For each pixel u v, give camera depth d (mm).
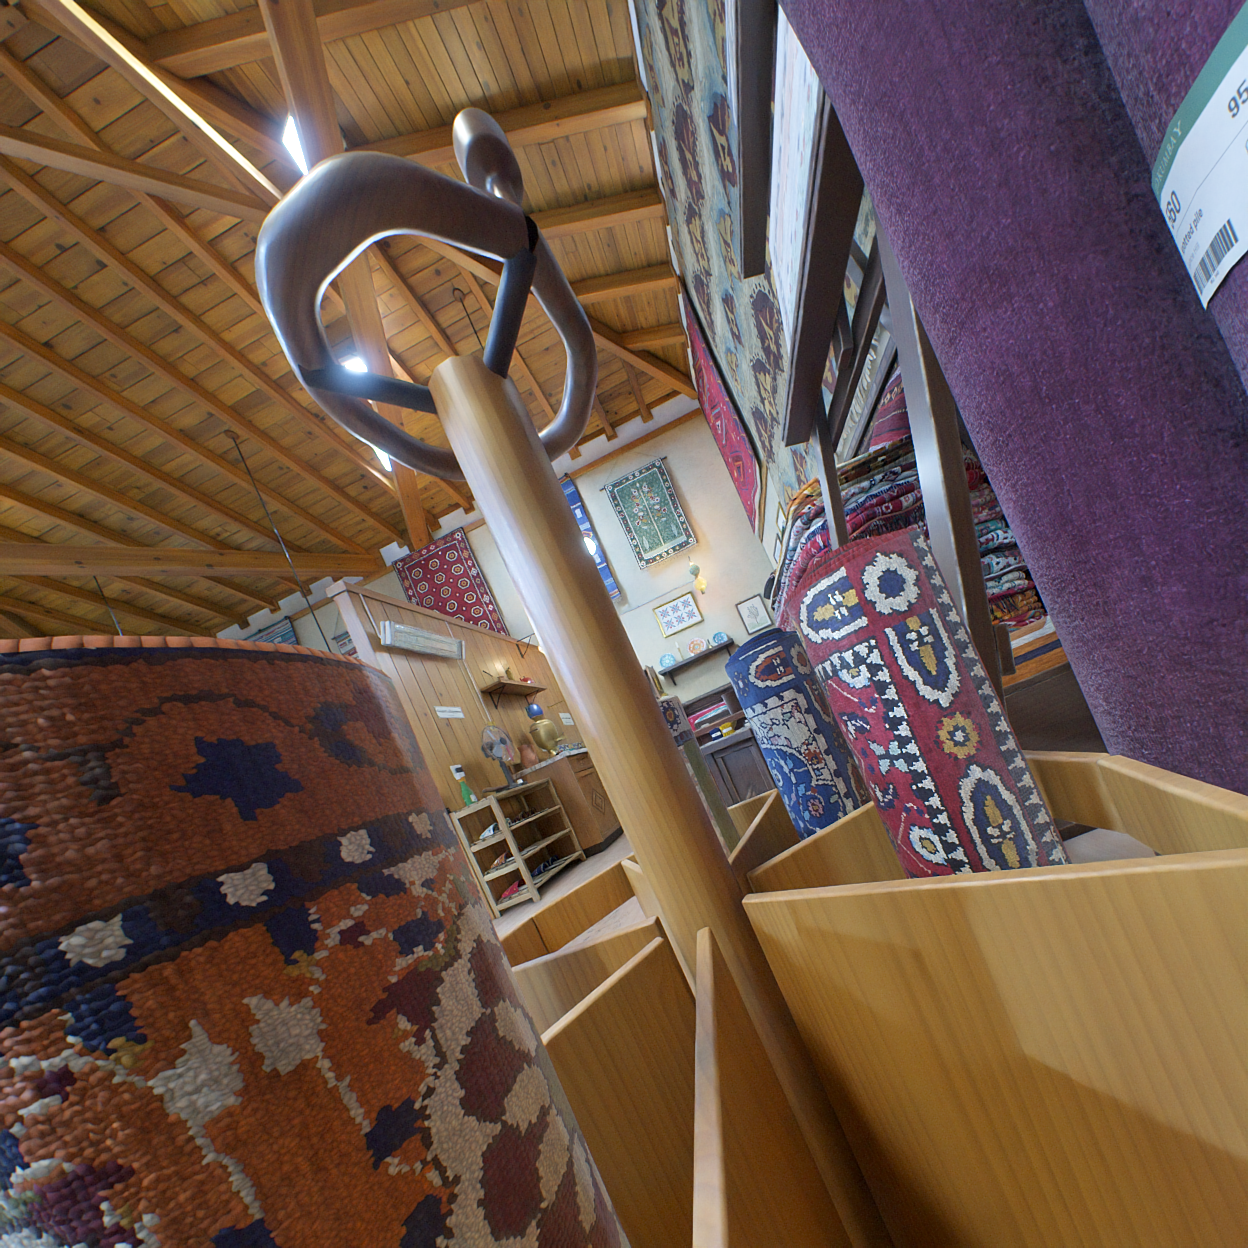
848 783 334
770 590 1868
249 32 1900
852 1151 246
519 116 2282
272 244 169
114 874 62
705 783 403
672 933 238
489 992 100
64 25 1797
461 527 4465
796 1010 227
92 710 64
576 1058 182
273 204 2120
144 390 2937
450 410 226
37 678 62
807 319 590
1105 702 239
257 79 2092
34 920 57
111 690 65
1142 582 200
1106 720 246
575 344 252
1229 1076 129
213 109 2070
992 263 203
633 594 4394
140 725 67
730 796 1049
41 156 1922
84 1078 57
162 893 64
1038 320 197
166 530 3738
